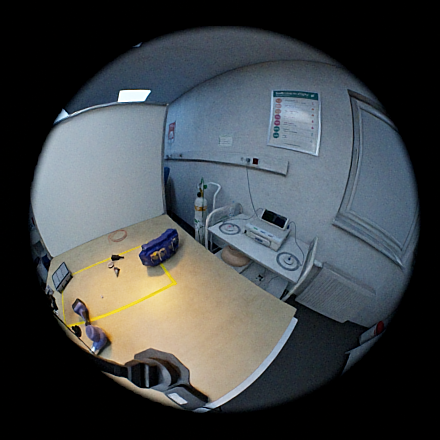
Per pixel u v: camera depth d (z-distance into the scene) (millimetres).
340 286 626
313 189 784
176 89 1133
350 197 612
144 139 667
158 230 861
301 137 693
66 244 366
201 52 333
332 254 770
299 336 685
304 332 711
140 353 165
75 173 341
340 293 621
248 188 1205
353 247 612
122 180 682
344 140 458
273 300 468
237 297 485
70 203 368
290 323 351
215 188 1521
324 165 659
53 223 234
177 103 1515
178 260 643
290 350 563
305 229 919
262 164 973
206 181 1596
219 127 1174
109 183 606
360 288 464
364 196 515
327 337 541
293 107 606
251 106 839
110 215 691
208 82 964
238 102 896
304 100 507
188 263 636
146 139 679
